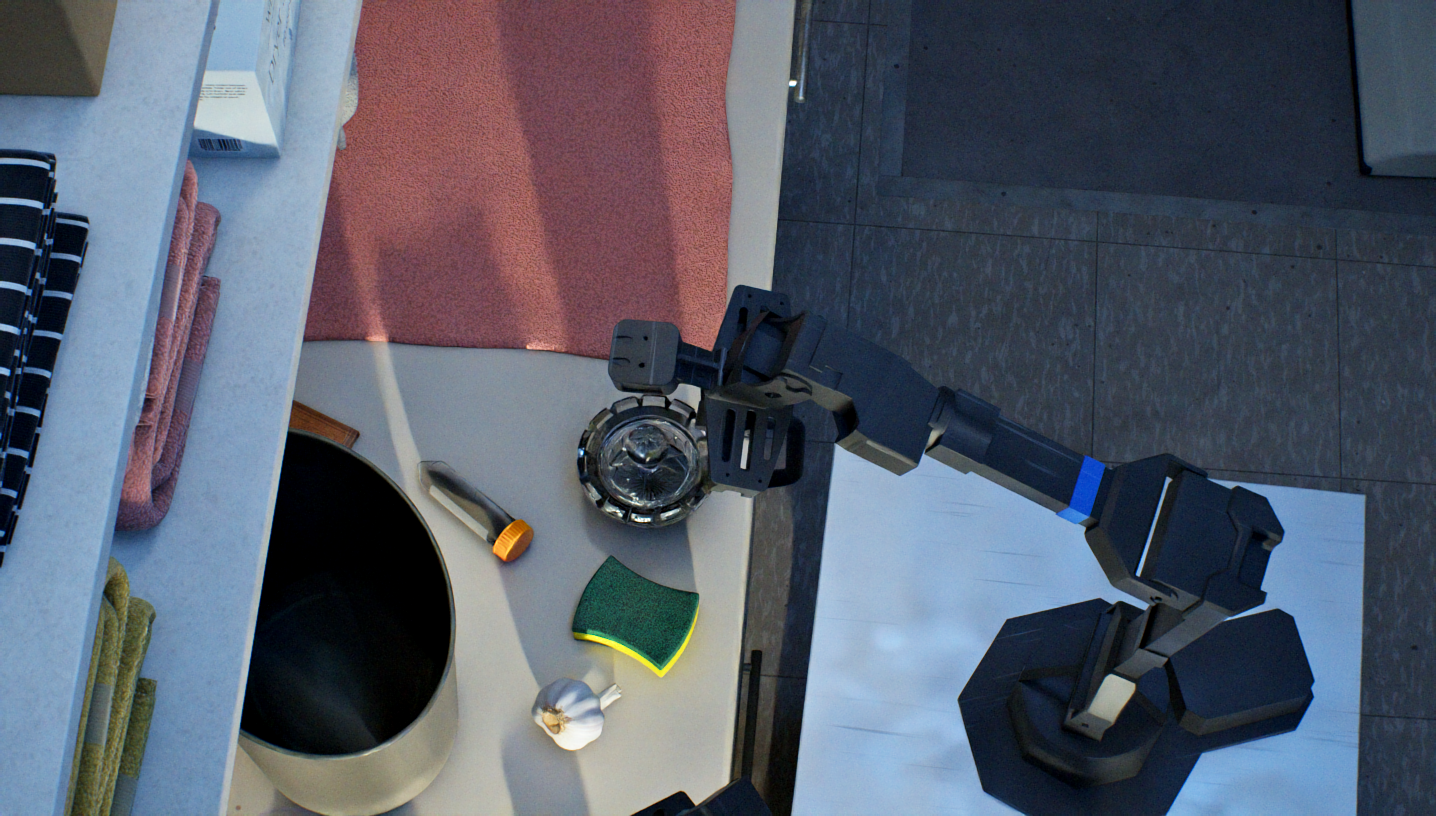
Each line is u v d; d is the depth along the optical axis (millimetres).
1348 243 3306
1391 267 3291
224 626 1583
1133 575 1818
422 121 2325
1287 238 3309
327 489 1934
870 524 2327
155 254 1308
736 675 2109
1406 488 3160
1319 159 3360
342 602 2033
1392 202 3332
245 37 1636
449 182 2298
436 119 2326
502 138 2317
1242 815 2209
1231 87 3407
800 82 2512
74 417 1269
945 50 3431
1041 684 2176
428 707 1783
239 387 1652
